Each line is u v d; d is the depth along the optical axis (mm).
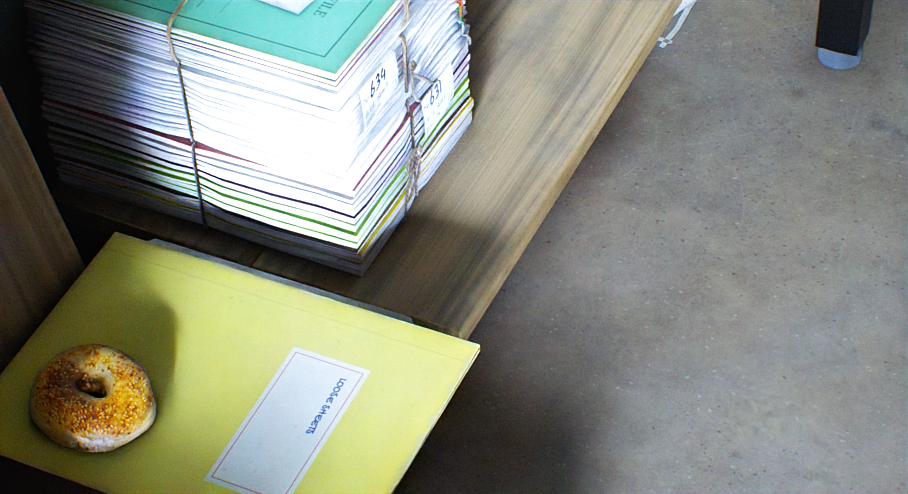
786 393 1759
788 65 2083
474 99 1910
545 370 1789
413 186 1787
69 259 1699
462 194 1815
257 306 1640
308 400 1566
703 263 1879
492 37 1978
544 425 1743
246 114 1668
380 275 1744
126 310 1643
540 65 1943
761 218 1919
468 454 1723
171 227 1799
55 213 1679
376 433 1539
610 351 1803
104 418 1523
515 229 1780
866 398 1751
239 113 1670
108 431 1522
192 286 1659
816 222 1913
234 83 1650
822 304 1835
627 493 1686
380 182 1723
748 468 1700
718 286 1856
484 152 1855
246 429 1548
